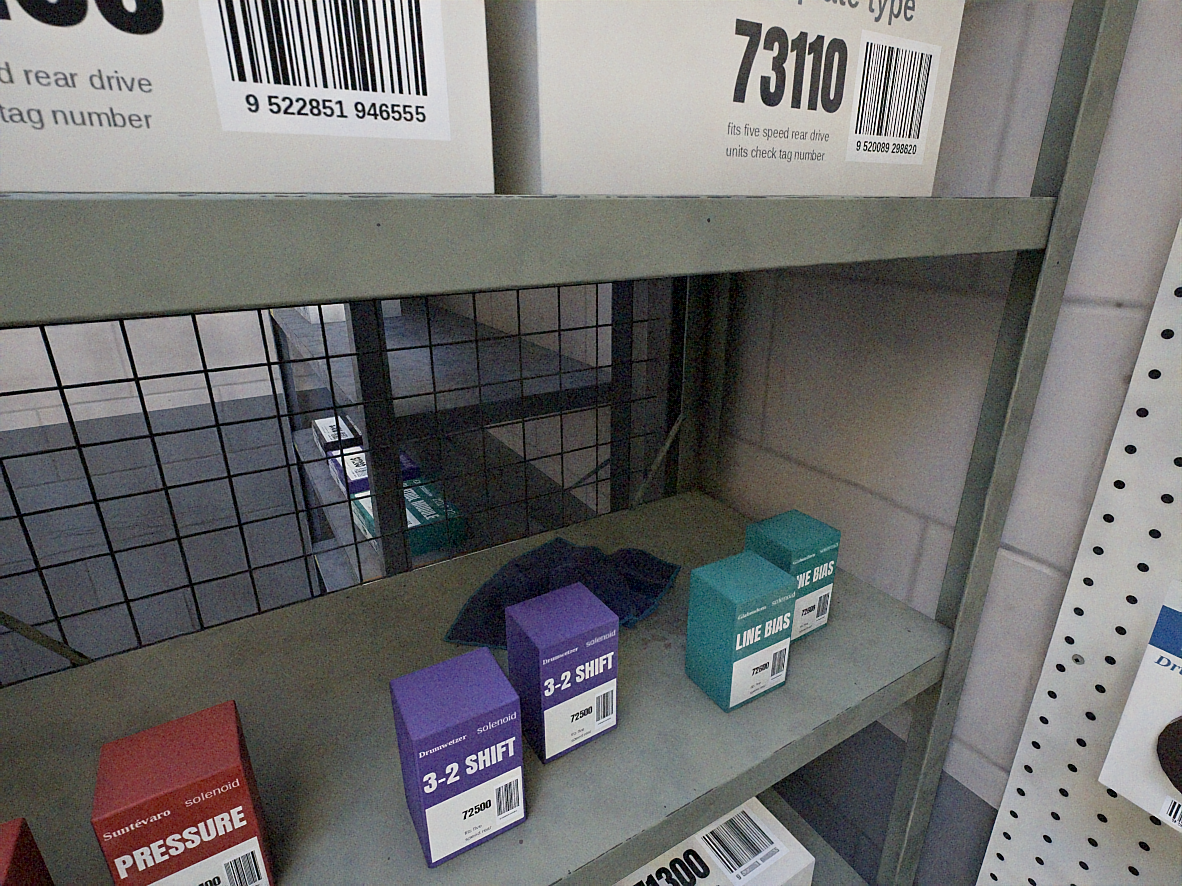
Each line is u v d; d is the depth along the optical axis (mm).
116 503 1736
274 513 1964
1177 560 398
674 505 768
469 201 207
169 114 191
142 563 1814
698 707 457
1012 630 523
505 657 510
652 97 278
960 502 541
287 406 1822
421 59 221
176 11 185
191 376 1738
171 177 196
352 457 1487
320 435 1633
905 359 561
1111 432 438
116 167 189
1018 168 458
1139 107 394
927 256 344
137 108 187
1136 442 405
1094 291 432
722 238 266
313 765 412
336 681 485
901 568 604
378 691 475
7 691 478
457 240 209
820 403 651
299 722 447
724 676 444
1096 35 386
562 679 395
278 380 1856
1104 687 447
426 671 359
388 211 195
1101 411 441
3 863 255
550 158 262
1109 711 448
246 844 316
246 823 312
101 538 1743
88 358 1609
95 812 276
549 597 426
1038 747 496
